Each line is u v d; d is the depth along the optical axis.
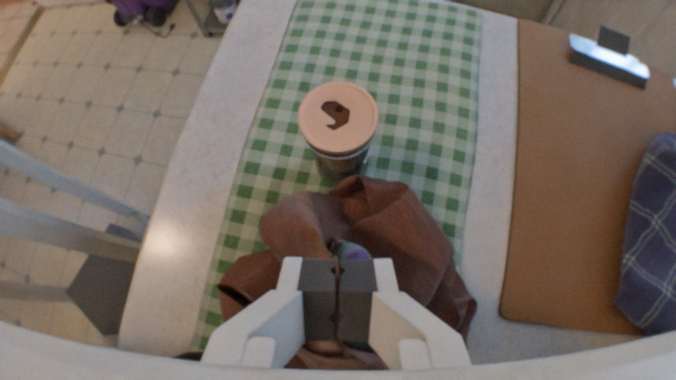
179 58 1.524
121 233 0.977
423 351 0.064
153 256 0.284
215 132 0.314
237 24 0.349
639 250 0.244
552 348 0.252
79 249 0.567
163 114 1.441
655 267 0.237
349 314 0.087
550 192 0.285
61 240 0.514
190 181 0.301
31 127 1.474
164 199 0.298
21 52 1.649
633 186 0.271
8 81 1.589
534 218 0.279
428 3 0.345
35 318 1.203
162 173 1.364
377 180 0.259
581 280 0.263
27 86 1.558
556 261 0.269
